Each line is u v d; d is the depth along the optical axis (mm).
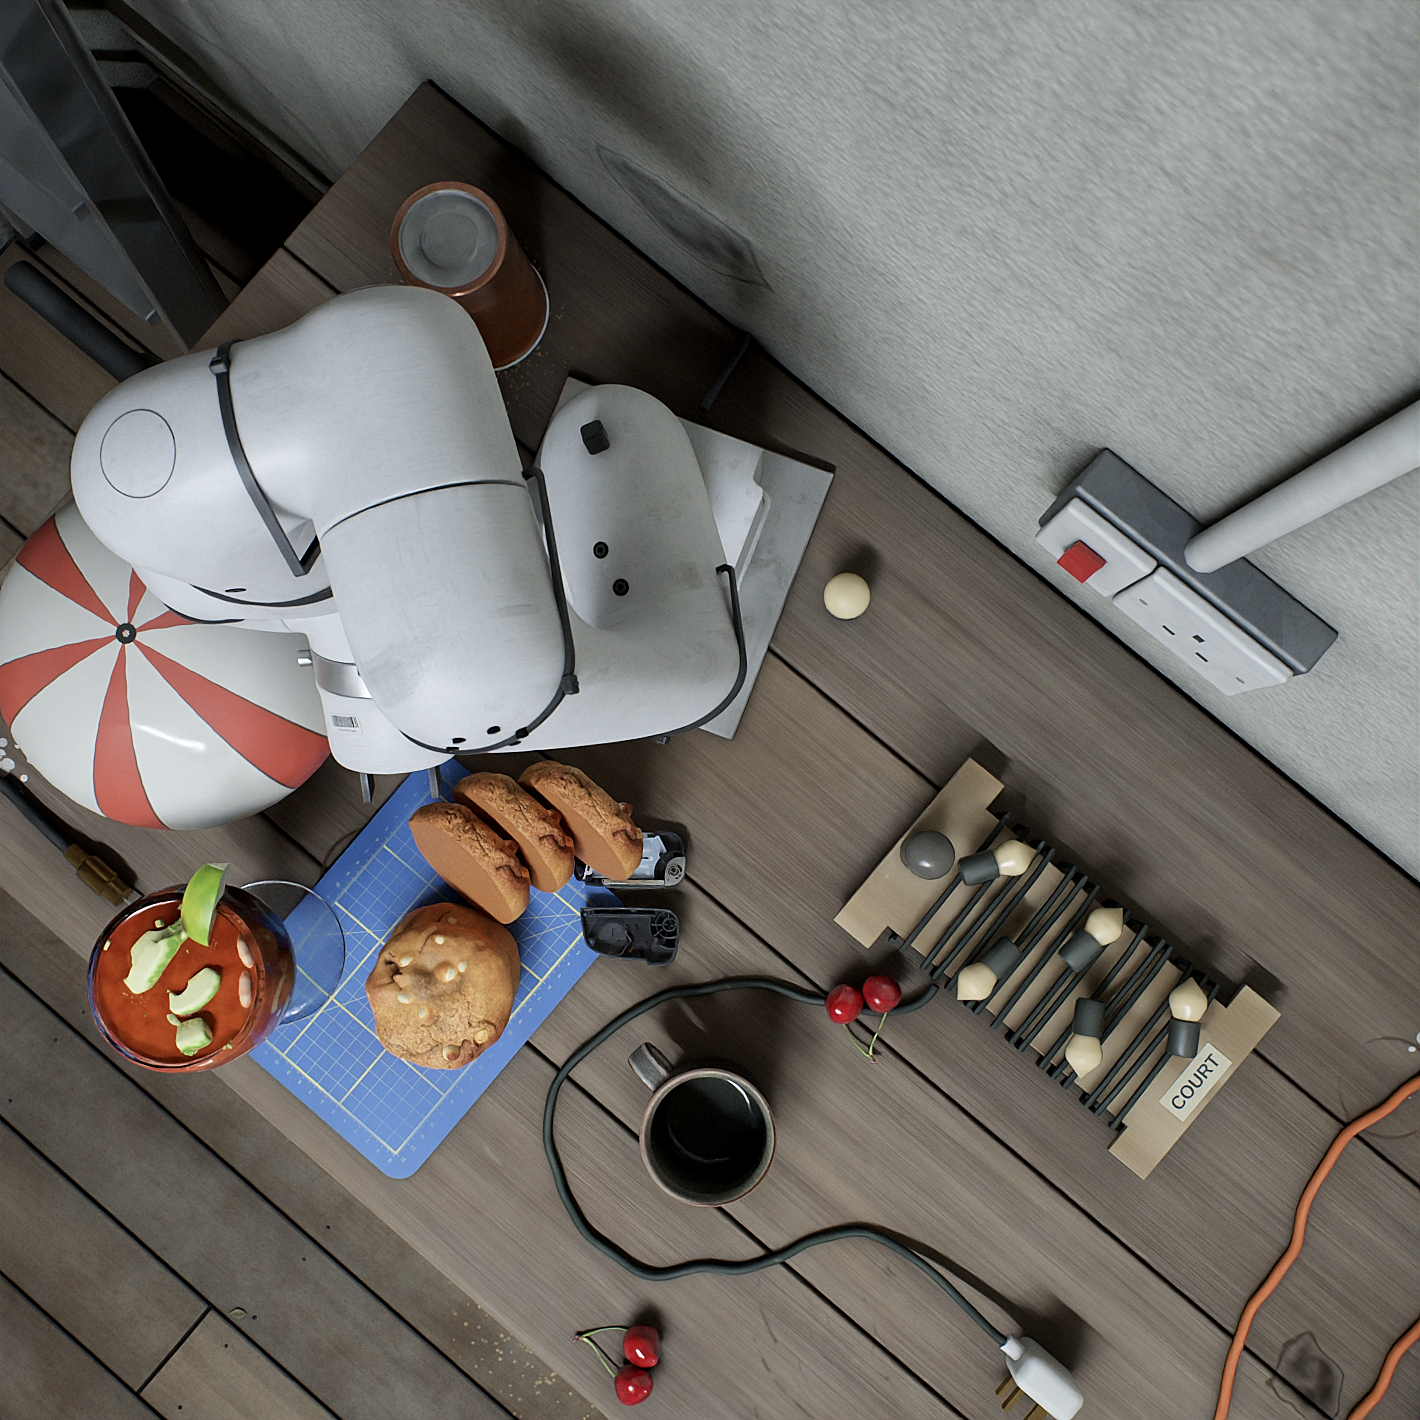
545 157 973
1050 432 748
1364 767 843
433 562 501
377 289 517
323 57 1180
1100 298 587
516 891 899
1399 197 410
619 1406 951
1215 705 948
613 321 992
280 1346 1810
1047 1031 936
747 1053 961
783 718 973
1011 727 968
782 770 971
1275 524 596
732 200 791
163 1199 1825
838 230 721
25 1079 1839
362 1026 966
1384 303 456
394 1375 1803
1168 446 661
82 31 1748
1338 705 788
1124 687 967
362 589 508
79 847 973
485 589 505
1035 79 488
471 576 503
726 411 986
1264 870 958
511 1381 1798
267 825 980
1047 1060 925
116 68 1839
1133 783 964
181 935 804
